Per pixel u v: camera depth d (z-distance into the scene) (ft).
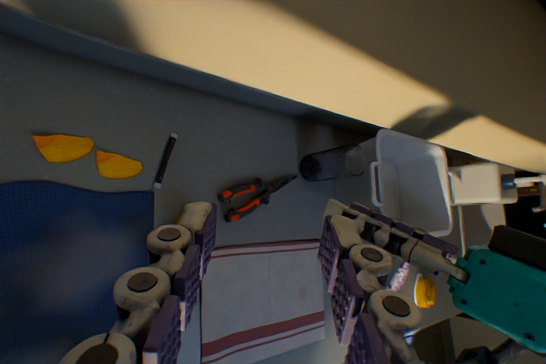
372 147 2.670
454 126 0.317
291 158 2.718
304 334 2.545
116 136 1.859
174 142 2.054
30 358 1.532
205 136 2.222
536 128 0.403
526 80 0.397
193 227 0.399
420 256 0.904
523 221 13.748
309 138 2.887
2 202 1.515
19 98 1.605
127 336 0.263
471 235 6.211
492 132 0.341
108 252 1.757
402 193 3.627
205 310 2.055
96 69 1.833
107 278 1.737
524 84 0.391
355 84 0.217
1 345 1.487
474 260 0.828
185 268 0.336
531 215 13.588
